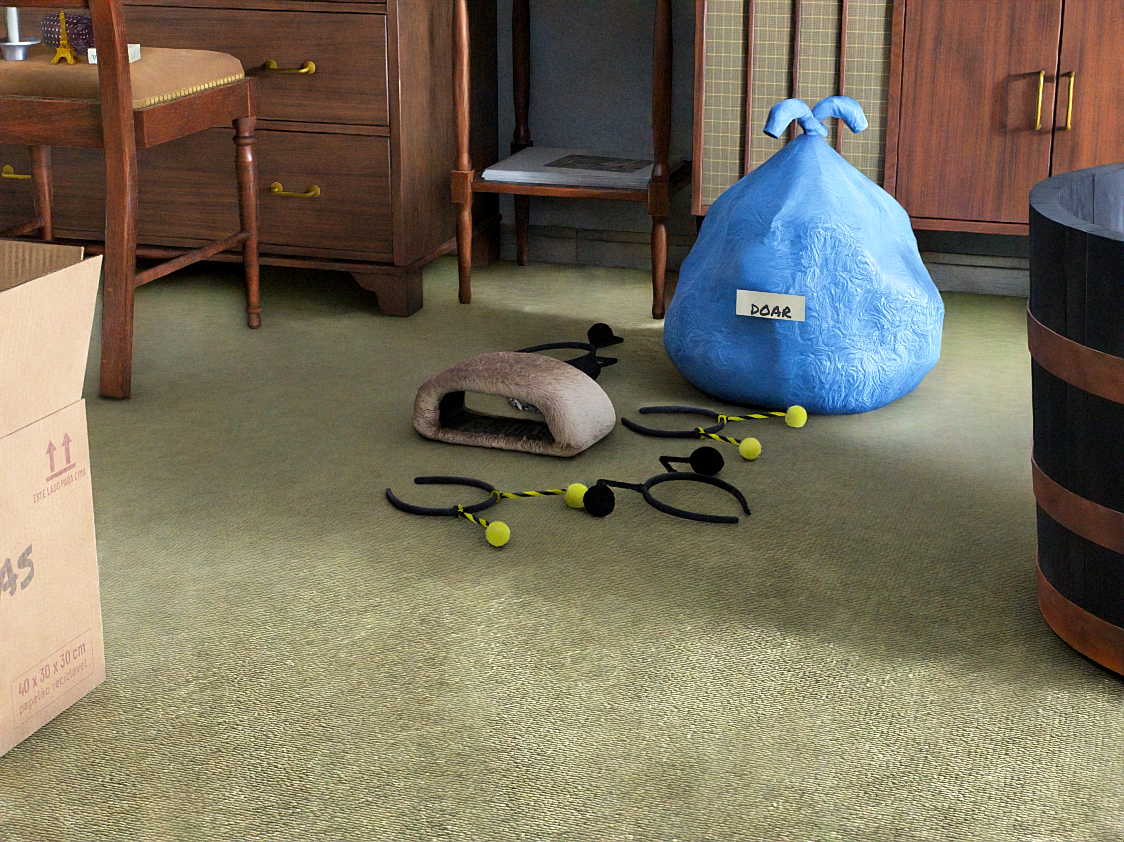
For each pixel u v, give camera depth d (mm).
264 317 3349
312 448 2669
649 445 2680
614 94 3617
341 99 3264
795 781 1760
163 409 2841
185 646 2044
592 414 2636
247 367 3052
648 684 1954
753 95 3095
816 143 2792
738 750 1818
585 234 3707
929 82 2997
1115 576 1925
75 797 1735
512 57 3658
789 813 1705
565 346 3121
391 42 3208
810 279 2727
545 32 3624
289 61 3274
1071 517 1965
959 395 2904
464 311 3387
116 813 1707
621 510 2434
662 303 3325
